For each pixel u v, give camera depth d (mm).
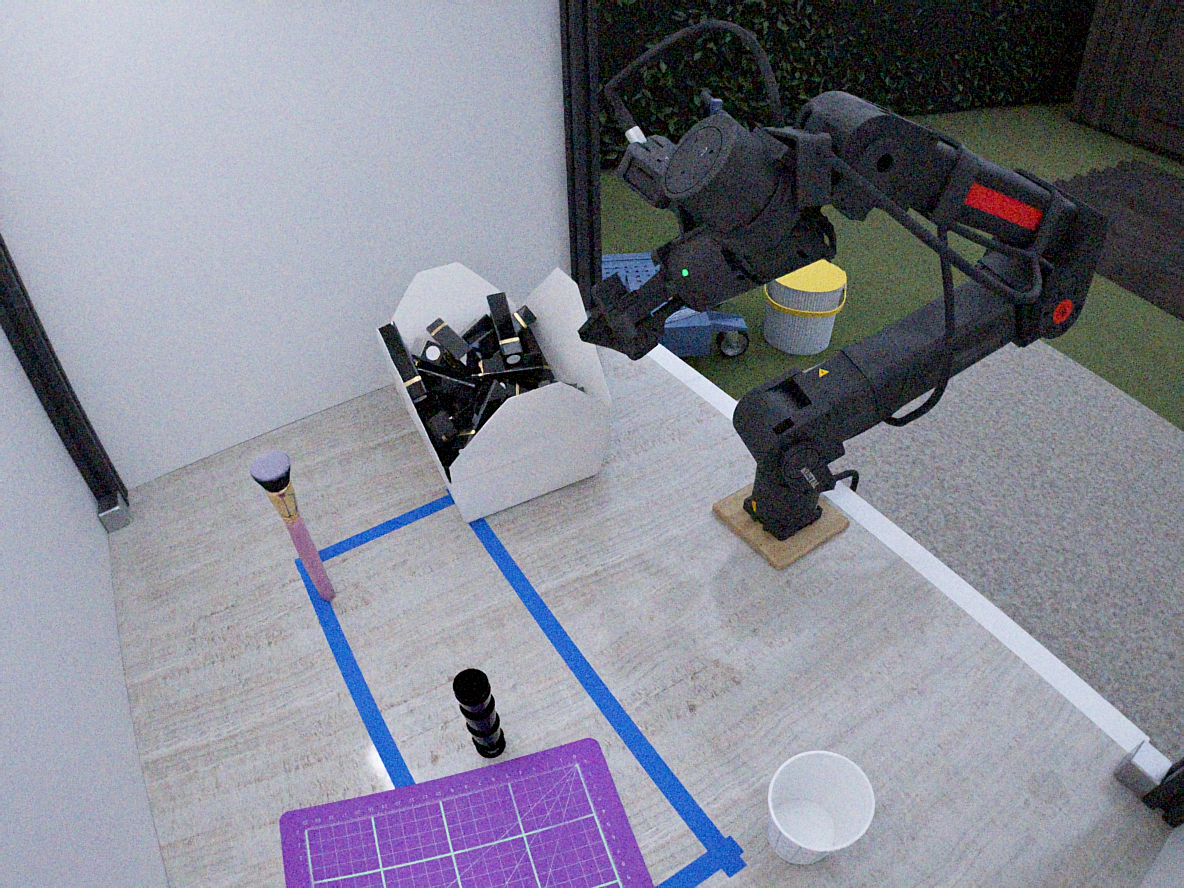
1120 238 3063
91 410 621
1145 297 2715
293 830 425
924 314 552
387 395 812
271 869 403
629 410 781
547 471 658
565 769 469
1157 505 1733
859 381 539
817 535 624
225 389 706
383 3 579
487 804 448
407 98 648
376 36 594
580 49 689
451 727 497
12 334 510
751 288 481
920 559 612
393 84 632
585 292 882
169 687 510
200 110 540
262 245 648
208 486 697
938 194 434
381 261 735
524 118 733
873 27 4128
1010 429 2012
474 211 765
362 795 452
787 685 518
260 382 727
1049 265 518
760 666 533
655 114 3658
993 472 1868
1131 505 1740
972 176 426
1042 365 2281
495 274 828
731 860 416
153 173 545
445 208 743
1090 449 1931
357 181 669
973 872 391
